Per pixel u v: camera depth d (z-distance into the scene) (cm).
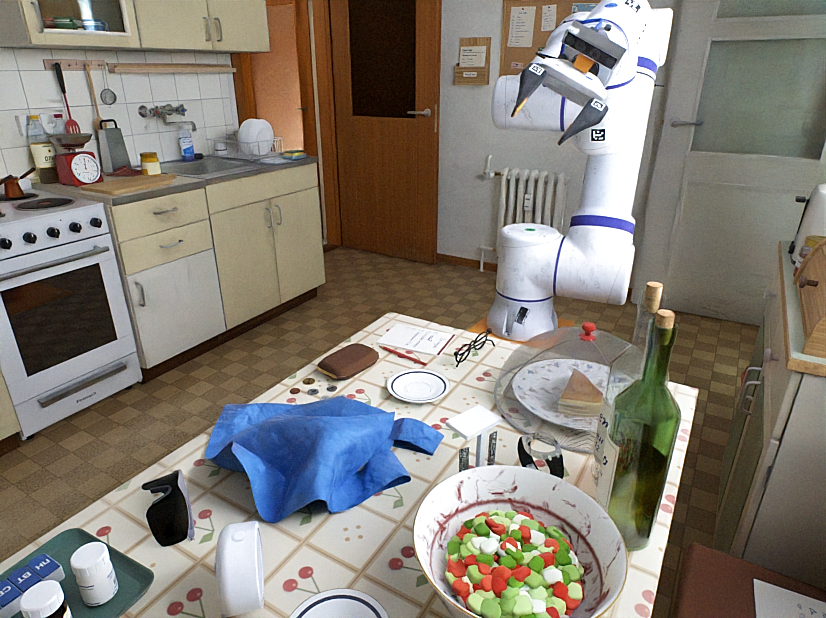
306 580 64.1
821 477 97.0
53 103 237.8
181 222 237.3
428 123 355.4
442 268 387.6
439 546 64.6
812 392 93.1
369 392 101.5
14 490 183.6
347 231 426.3
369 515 73.4
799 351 94.6
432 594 62.3
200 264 250.7
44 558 64.0
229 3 267.3
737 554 110.7
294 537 70.0
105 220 211.9
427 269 385.8
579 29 77.6
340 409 88.5
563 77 80.5
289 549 68.3
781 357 109.4
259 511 72.0
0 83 219.6
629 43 85.0
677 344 279.1
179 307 245.6
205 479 80.0
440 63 340.7
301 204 300.9
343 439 75.6
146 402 232.3
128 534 70.6
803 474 98.4
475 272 379.7
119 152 257.3
